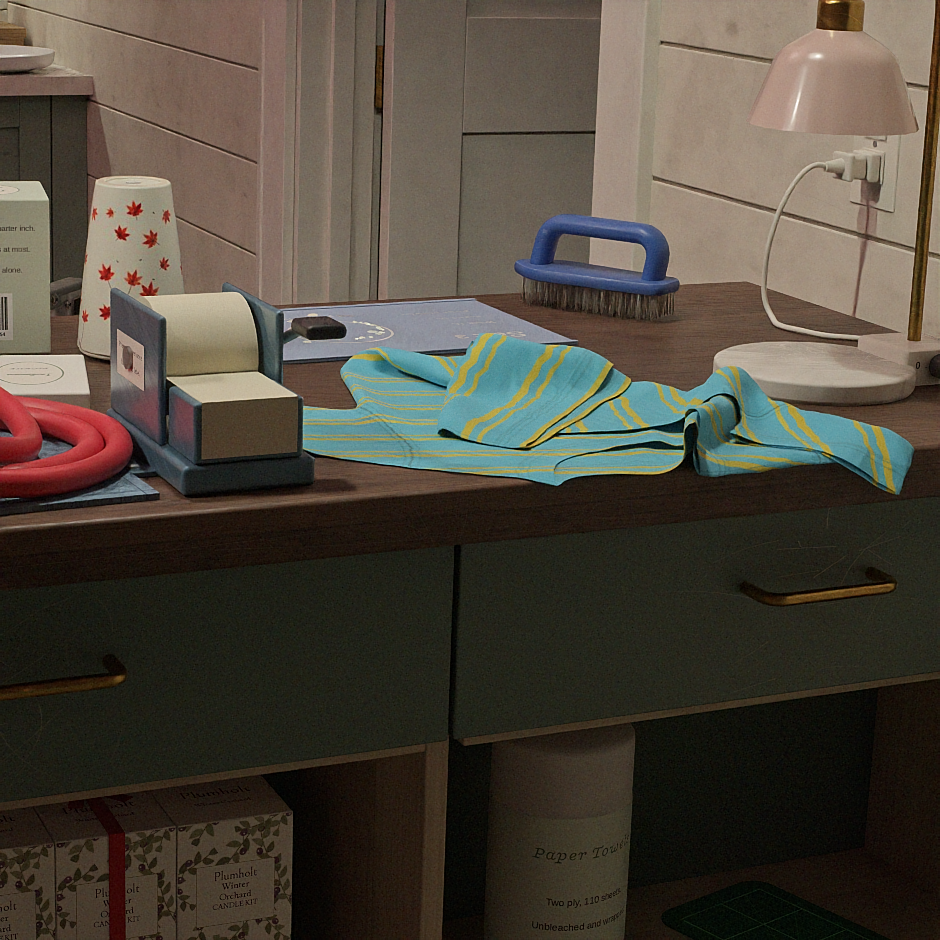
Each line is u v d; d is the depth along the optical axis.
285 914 1.648
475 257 3.499
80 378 1.697
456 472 1.530
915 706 2.054
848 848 2.139
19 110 4.288
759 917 1.987
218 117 3.674
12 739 1.464
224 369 1.518
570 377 1.746
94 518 1.395
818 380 1.763
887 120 1.730
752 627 1.691
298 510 1.447
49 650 1.460
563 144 3.509
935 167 1.830
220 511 1.426
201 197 3.780
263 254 3.492
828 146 2.140
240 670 1.521
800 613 1.707
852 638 1.734
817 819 2.114
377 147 3.443
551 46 3.452
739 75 2.269
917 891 2.055
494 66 3.424
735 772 2.060
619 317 2.063
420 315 2.034
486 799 1.953
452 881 1.959
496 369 1.727
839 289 2.142
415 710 1.586
